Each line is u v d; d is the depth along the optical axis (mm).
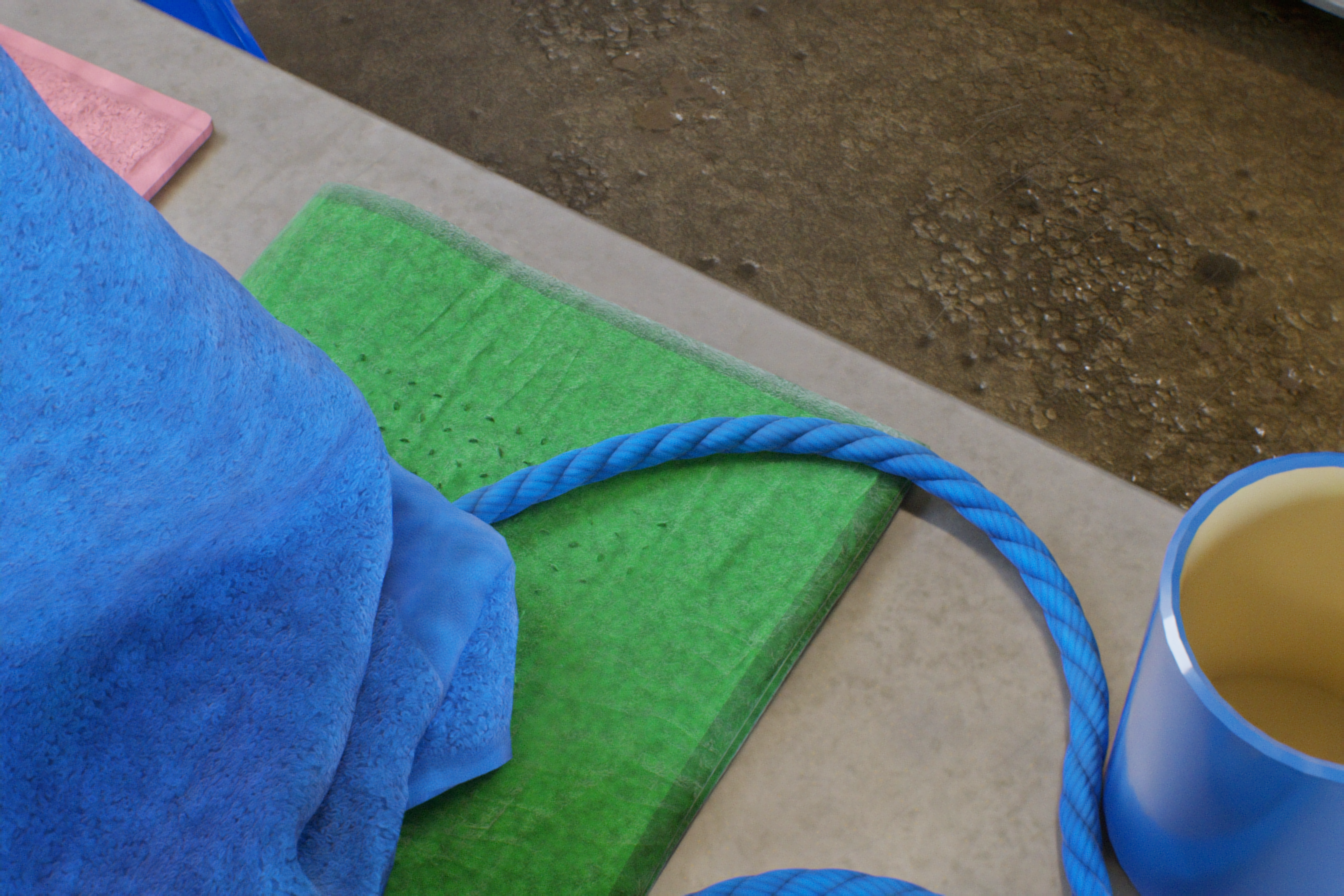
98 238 435
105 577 519
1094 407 1700
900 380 634
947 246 1791
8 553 481
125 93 692
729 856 551
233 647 543
